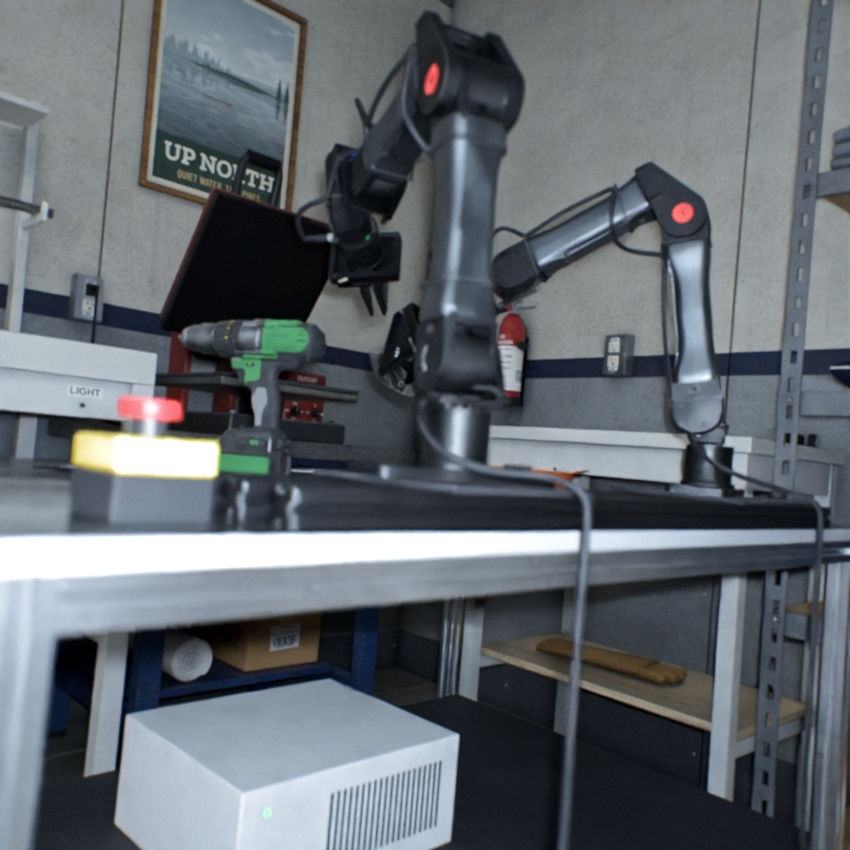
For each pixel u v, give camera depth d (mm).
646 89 2304
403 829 1085
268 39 2431
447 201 749
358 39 2661
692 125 2186
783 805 1871
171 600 476
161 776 1043
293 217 1968
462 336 740
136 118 2170
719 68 2143
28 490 676
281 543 507
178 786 1011
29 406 1366
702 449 1067
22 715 414
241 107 2377
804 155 1494
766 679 1464
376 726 1159
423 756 1107
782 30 2027
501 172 2696
